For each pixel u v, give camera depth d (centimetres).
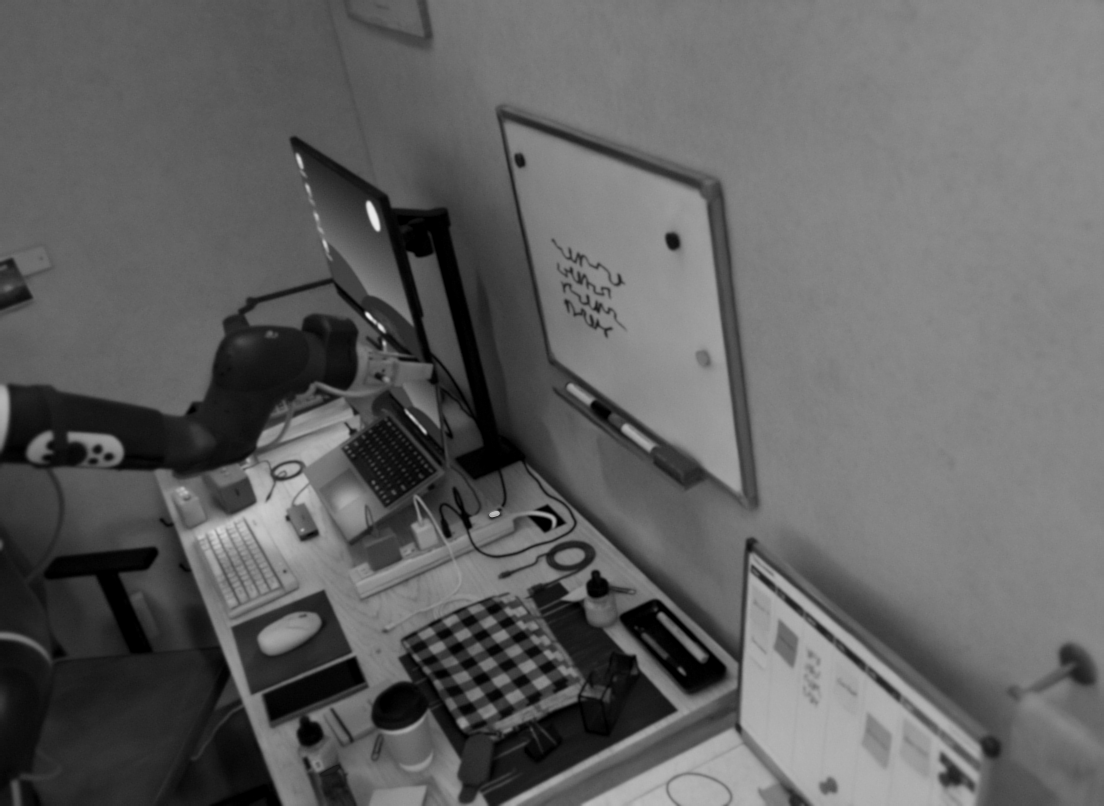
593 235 161.6
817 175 111.4
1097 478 92.7
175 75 235.5
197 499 227.1
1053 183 85.6
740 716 151.2
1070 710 106.9
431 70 200.9
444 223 205.1
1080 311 87.8
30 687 139.5
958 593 116.1
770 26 109.4
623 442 168.6
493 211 199.1
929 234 100.0
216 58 237.9
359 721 169.0
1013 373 97.0
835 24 100.9
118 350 250.6
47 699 143.3
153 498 266.6
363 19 220.3
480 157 194.9
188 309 254.3
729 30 115.7
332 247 215.7
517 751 159.6
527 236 185.3
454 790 155.7
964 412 104.7
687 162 133.0
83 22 224.5
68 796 209.4
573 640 178.0
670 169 134.0
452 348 257.3
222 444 144.3
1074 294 87.7
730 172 125.4
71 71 226.6
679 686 163.7
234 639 194.3
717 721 166.0
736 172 124.3
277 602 201.4
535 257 185.5
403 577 199.3
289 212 256.6
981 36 86.6
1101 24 76.9
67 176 233.2
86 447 135.2
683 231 137.5
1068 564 99.7
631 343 163.7
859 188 106.4
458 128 199.5
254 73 242.4
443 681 171.4
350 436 250.9
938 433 109.3
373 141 252.5
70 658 271.8
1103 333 86.6
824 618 128.2
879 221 105.5
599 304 168.7
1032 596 105.7
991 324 97.2
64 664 245.8
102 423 136.3
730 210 128.3
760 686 144.8
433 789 156.1
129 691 234.2
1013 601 108.5
